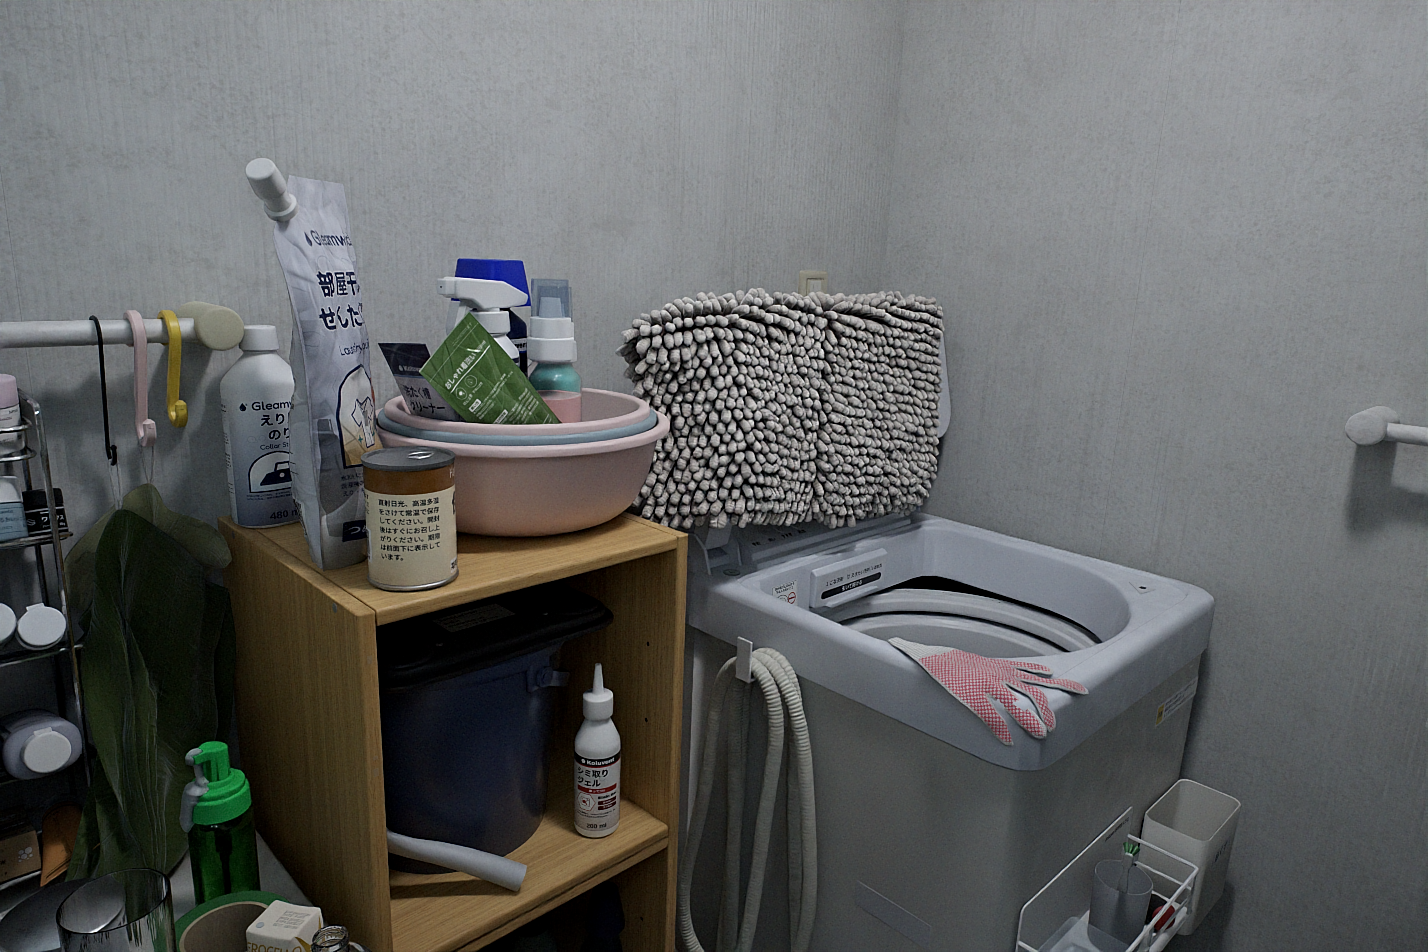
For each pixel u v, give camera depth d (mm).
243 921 767
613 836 1022
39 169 812
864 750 1127
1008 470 1569
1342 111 1167
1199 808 1351
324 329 763
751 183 1414
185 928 733
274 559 854
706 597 1287
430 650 869
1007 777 993
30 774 758
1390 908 1253
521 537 939
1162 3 1297
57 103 812
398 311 1065
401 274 1059
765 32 1372
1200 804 1350
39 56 797
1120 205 1377
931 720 1041
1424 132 1112
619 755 1012
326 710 812
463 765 916
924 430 1515
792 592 1356
